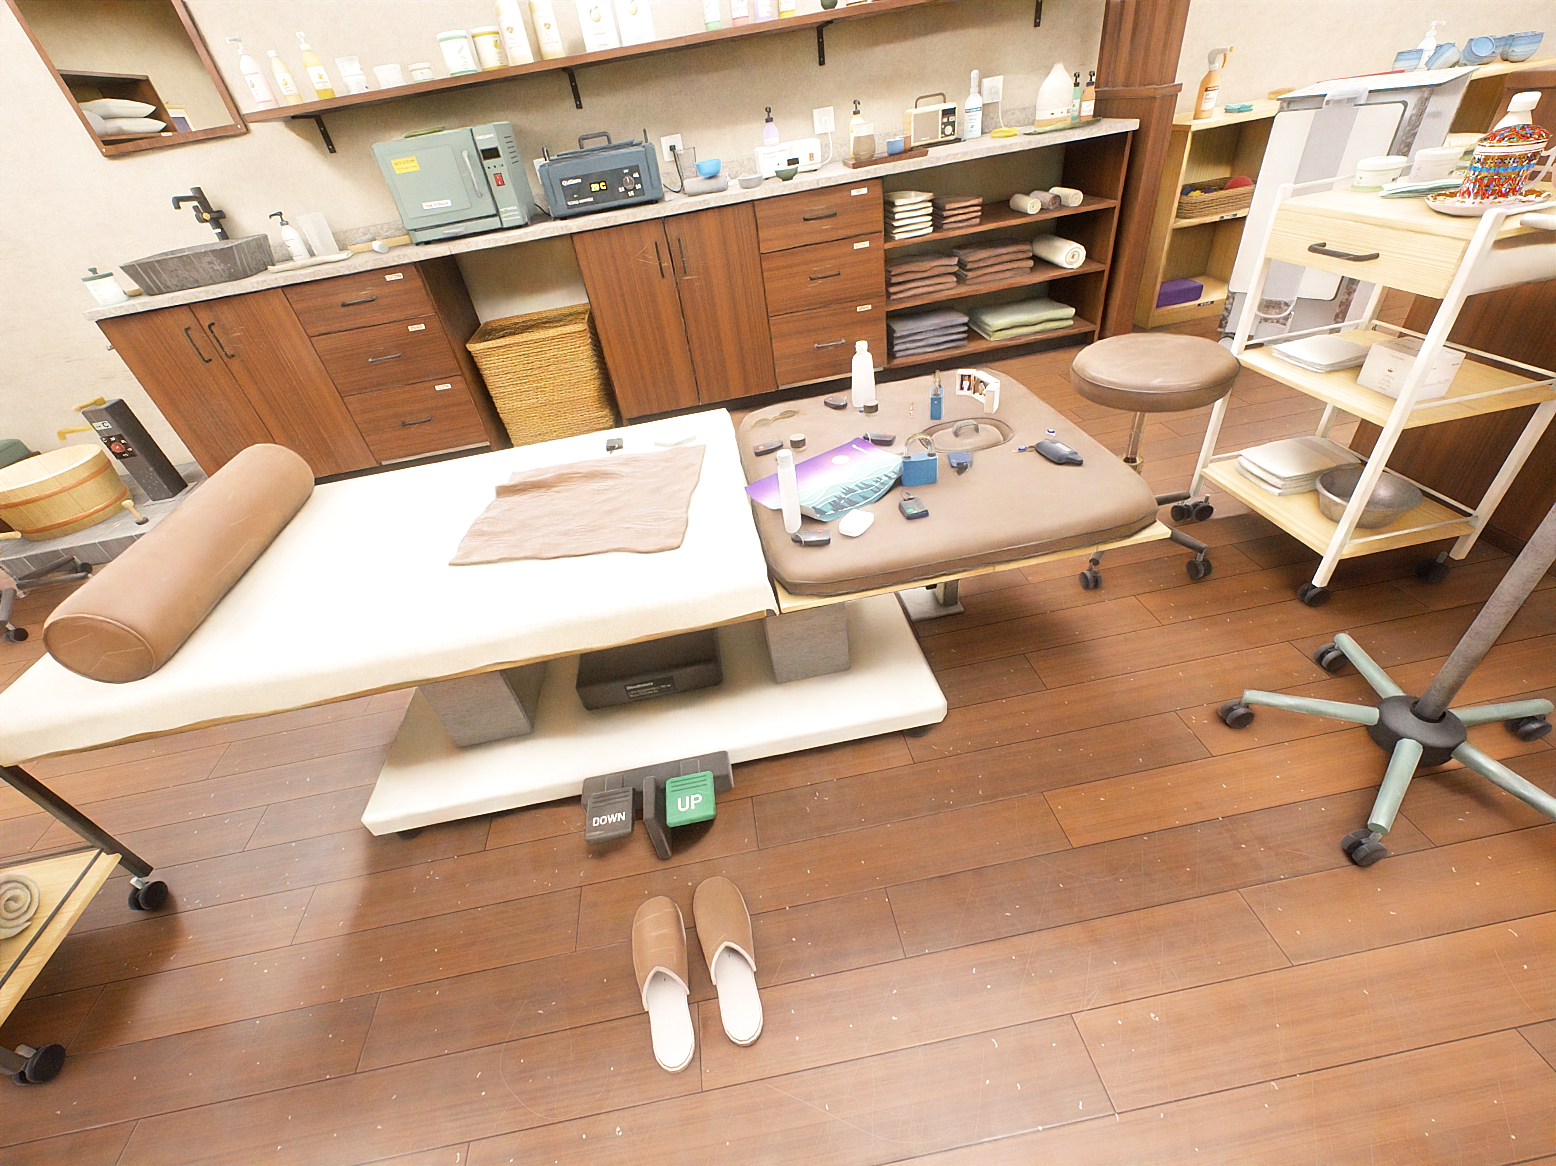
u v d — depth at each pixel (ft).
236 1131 3.270
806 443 4.383
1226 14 8.857
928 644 5.301
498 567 3.652
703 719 4.546
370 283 7.990
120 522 8.916
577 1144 3.032
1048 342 9.844
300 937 4.051
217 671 3.248
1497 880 3.357
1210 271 10.741
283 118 7.786
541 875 4.153
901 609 5.253
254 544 3.997
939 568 3.325
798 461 4.194
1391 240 3.883
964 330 10.240
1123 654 4.922
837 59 8.586
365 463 9.289
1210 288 10.335
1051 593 5.577
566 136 8.684
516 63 7.664
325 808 4.839
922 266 8.995
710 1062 3.215
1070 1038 3.085
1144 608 5.276
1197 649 4.858
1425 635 4.661
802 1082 3.098
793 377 9.380
